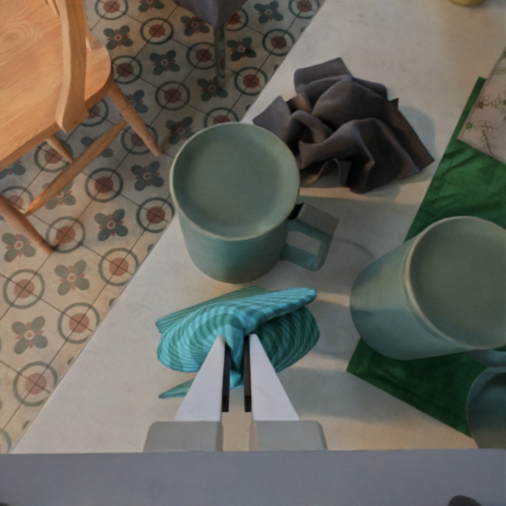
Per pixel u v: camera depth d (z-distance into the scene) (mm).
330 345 374
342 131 382
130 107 1141
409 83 455
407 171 412
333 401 362
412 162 414
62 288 1249
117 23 1515
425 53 466
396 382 367
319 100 408
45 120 896
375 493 74
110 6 1534
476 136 438
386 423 359
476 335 258
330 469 78
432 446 356
